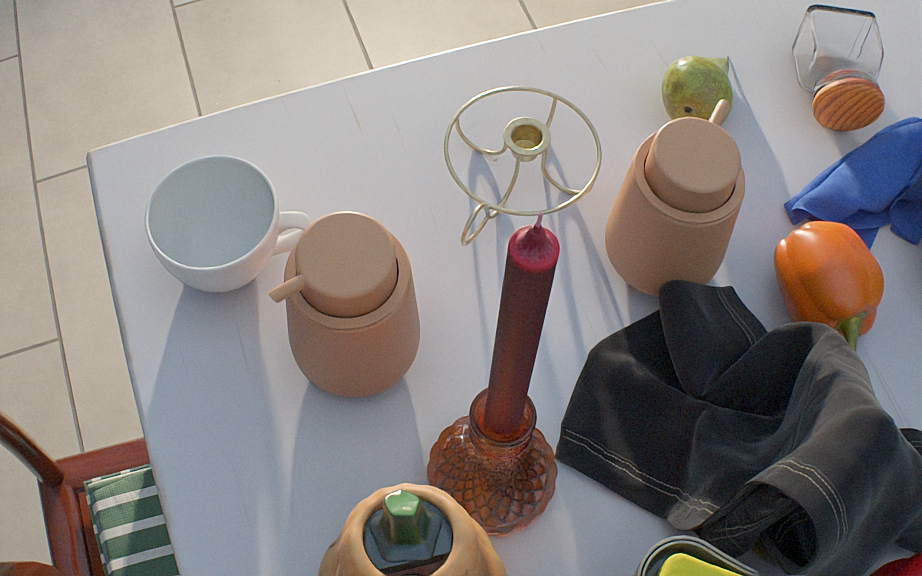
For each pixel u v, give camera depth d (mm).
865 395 587
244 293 774
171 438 719
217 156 751
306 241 644
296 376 745
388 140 842
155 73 1784
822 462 550
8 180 1673
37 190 1665
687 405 705
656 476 710
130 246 791
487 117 856
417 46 1822
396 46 1821
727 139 690
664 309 732
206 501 699
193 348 752
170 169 825
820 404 610
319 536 691
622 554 690
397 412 734
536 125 795
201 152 833
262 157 832
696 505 649
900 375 757
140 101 1754
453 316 770
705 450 663
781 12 927
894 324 777
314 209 810
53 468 950
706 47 901
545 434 730
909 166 821
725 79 818
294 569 679
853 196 802
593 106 865
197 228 787
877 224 814
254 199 777
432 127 850
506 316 491
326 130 846
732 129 859
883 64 904
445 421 732
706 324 728
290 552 685
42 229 1629
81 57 1801
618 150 845
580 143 846
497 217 811
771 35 912
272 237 729
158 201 746
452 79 874
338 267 636
